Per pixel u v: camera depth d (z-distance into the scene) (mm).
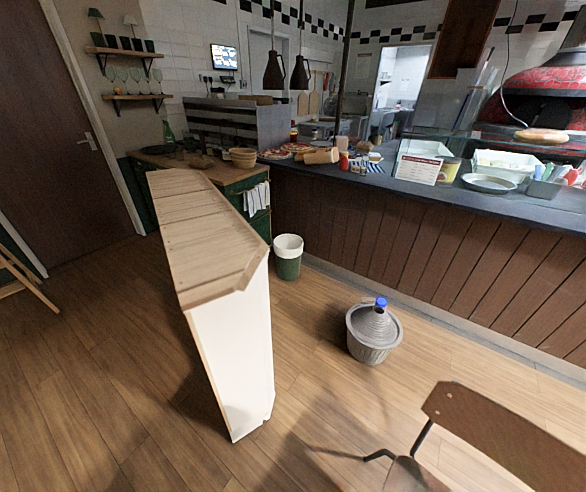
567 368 1408
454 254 1492
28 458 1074
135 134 2253
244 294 689
